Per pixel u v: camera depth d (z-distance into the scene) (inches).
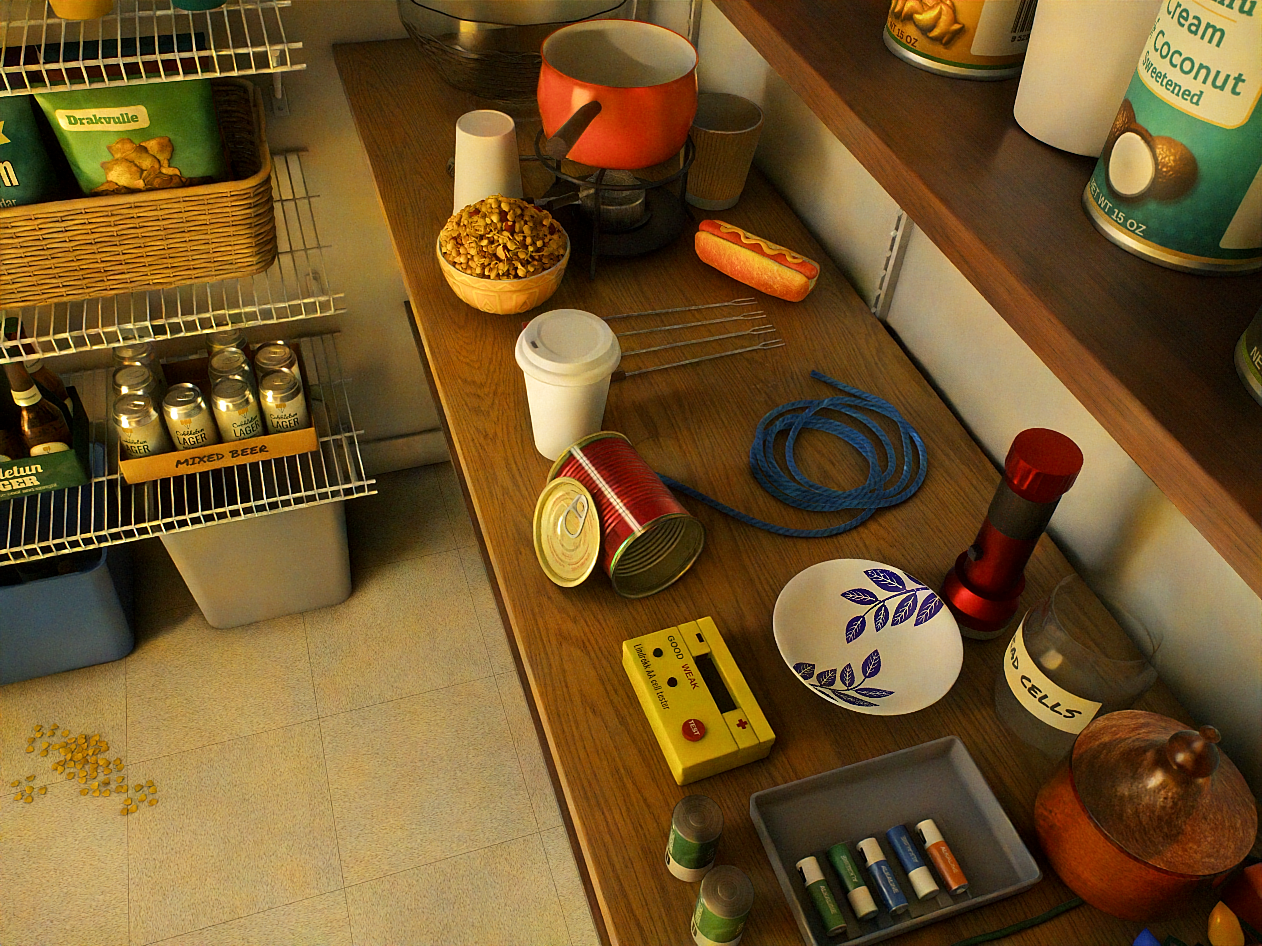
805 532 36.85
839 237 49.12
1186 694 33.56
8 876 62.42
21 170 48.37
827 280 47.95
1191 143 14.74
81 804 65.75
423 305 45.06
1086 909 28.31
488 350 43.21
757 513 37.71
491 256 42.06
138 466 63.69
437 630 76.28
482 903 62.82
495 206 42.42
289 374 65.05
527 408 40.90
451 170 51.47
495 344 43.50
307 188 67.84
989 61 19.77
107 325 70.09
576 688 32.25
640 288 46.75
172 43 51.31
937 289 42.37
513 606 34.27
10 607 65.42
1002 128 18.76
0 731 68.89
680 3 61.66
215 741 69.23
